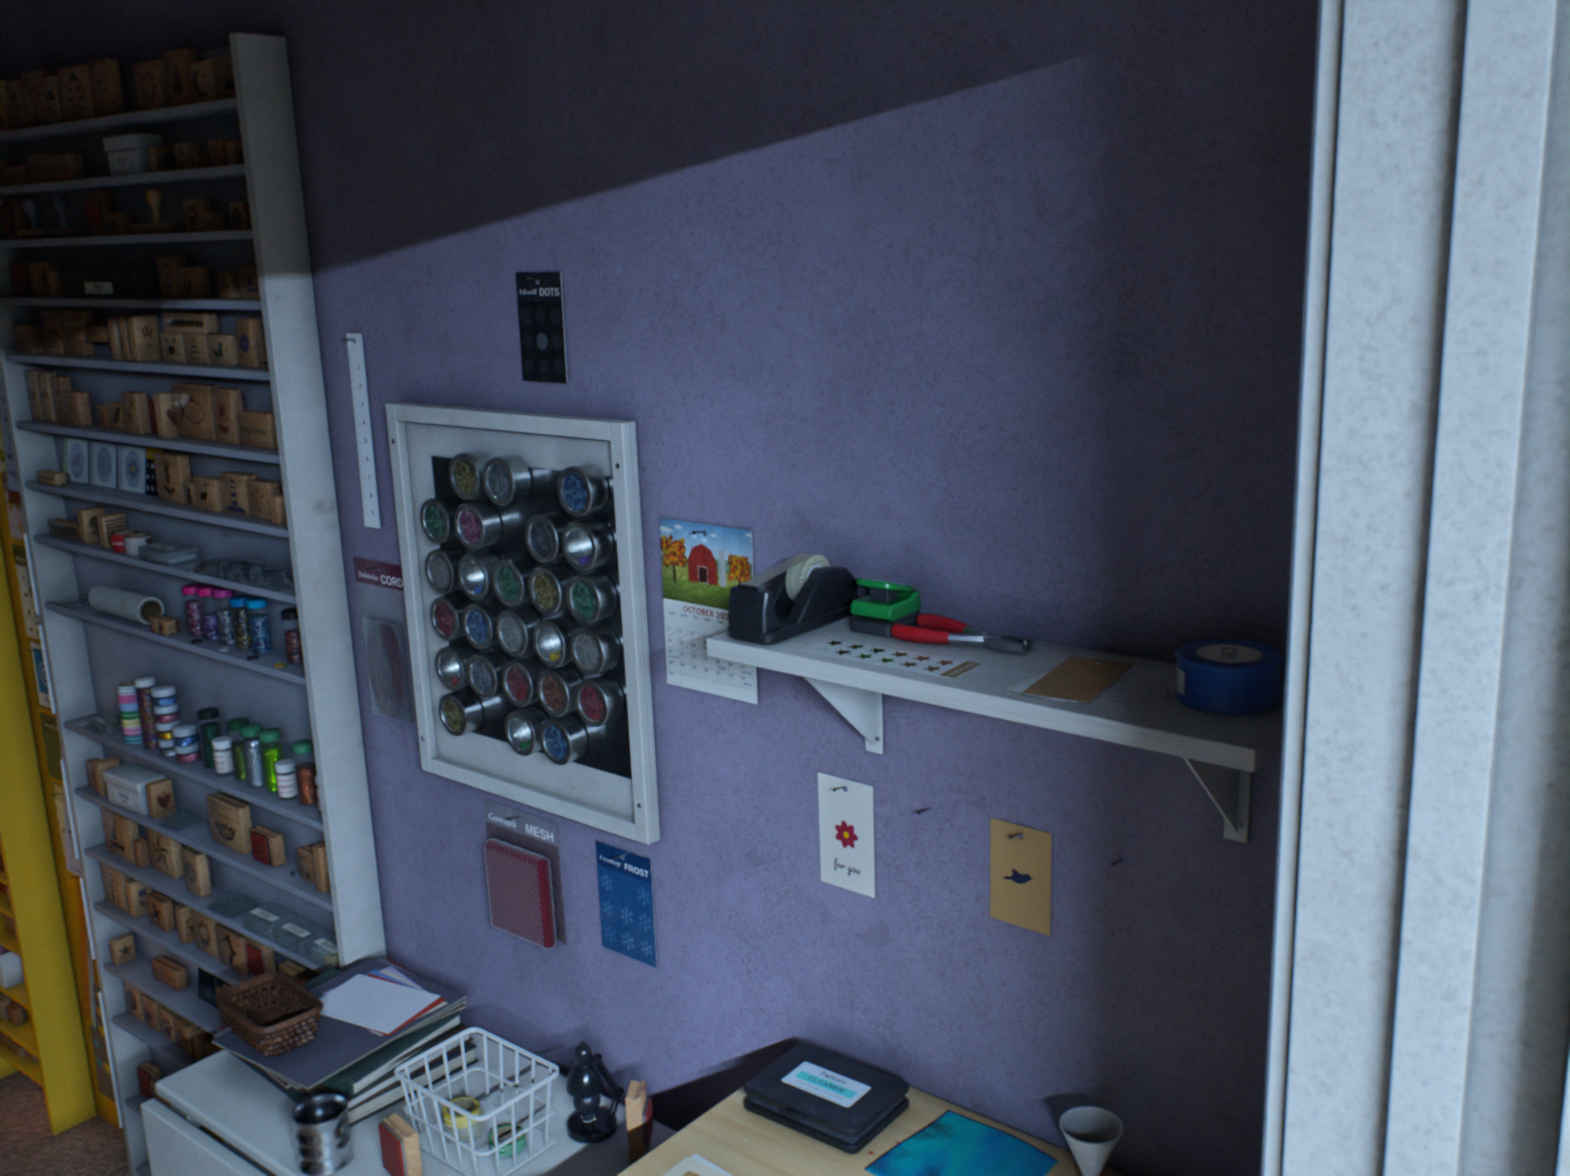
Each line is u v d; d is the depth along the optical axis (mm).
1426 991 667
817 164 1457
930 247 1394
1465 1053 661
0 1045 3259
